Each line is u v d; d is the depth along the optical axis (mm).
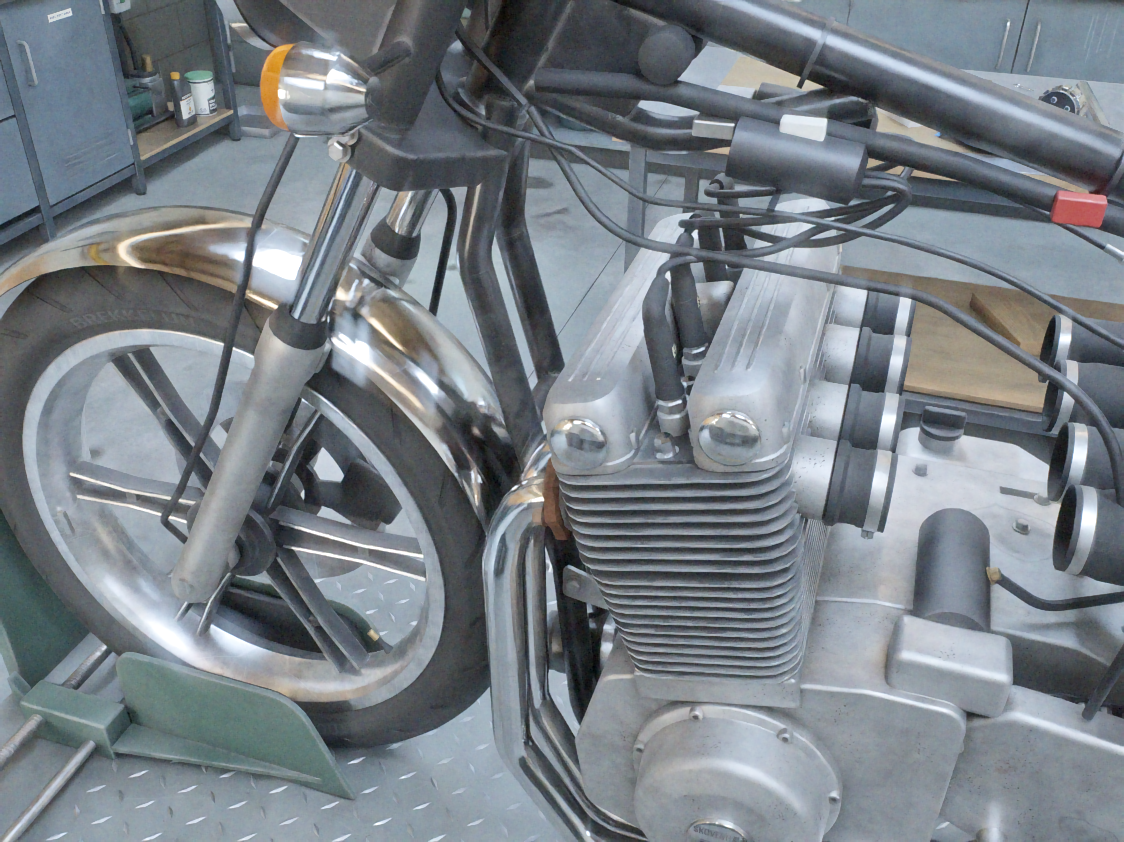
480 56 770
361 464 1144
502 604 898
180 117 4671
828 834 899
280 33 793
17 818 1200
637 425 763
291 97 606
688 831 839
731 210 732
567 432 733
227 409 1187
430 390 951
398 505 1155
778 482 713
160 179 4590
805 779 823
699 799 823
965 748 821
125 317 1009
